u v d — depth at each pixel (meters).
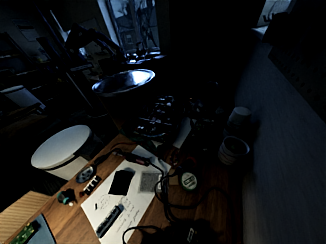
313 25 0.188
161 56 1.547
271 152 0.243
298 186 0.160
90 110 1.756
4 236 0.342
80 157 0.642
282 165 0.201
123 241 0.252
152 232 0.285
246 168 0.342
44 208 0.362
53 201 0.375
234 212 0.294
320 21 0.176
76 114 2.262
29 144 1.094
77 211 0.343
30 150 1.140
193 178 0.358
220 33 1.112
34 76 2.860
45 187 1.117
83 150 0.618
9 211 0.338
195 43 1.280
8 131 1.080
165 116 0.639
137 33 1.935
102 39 1.257
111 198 0.359
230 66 1.254
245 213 0.278
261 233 0.206
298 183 0.162
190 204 0.320
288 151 0.196
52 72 2.967
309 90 0.162
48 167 0.559
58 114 1.190
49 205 0.367
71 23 2.513
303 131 0.177
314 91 0.151
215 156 0.427
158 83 2.190
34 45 2.734
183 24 1.219
